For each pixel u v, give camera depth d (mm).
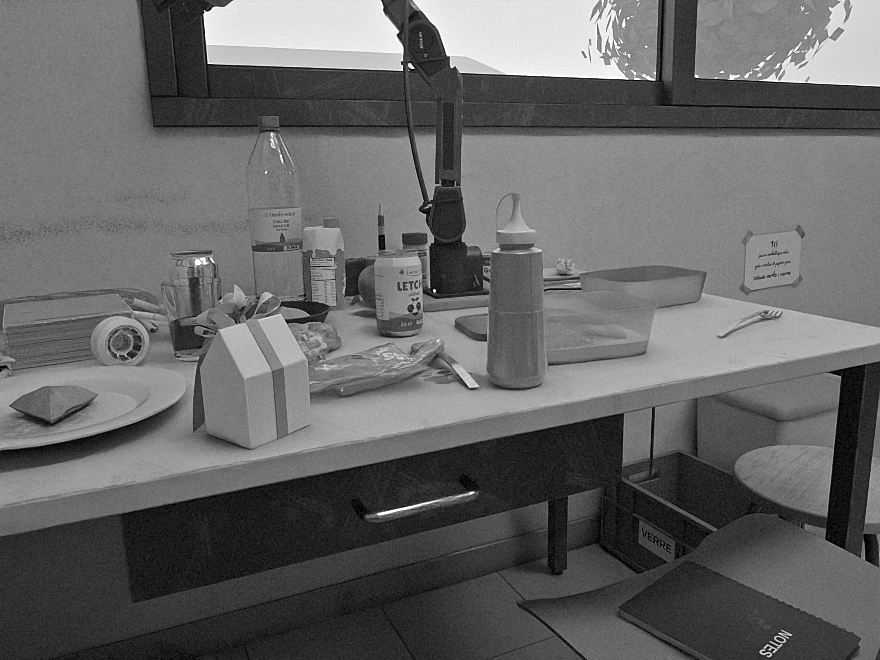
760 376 790
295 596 1505
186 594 1412
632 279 1239
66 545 1300
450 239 1155
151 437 615
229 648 1464
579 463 746
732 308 1102
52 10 1142
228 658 1433
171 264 931
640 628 793
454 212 1144
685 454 1844
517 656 1419
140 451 584
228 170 1301
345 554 1546
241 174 1312
